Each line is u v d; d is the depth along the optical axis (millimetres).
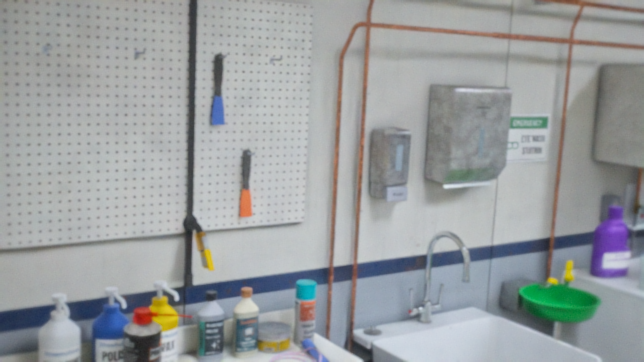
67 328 1897
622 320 2891
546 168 3063
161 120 2098
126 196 2077
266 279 2398
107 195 2046
